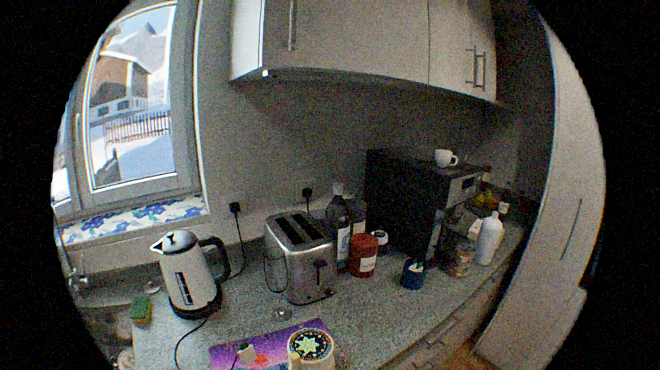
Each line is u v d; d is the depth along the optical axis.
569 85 0.572
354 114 0.988
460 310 0.811
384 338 0.574
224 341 0.537
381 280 0.799
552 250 0.810
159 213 0.782
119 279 0.638
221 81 0.680
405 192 0.874
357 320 0.638
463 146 1.542
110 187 0.749
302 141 0.905
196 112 0.723
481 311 1.158
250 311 0.651
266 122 0.808
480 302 1.013
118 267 0.642
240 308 0.657
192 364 0.446
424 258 0.842
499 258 0.871
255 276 0.800
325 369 0.436
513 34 1.111
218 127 0.726
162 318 0.562
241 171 0.817
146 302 0.568
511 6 0.867
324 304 0.696
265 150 0.840
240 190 0.836
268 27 0.394
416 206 0.840
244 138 0.786
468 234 1.035
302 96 0.845
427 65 0.642
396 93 1.071
